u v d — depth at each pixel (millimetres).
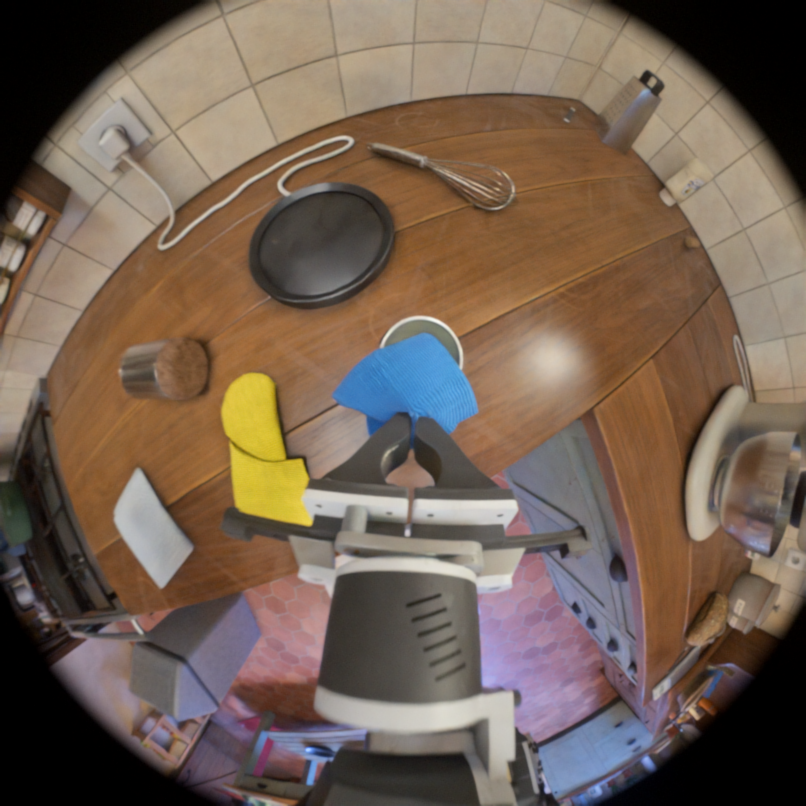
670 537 285
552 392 287
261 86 170
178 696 357
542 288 292
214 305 280
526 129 307
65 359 265
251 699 1057
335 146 294
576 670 1140
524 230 295
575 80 255
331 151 293
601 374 290
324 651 59
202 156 226
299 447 277
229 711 1026
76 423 263
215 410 275
